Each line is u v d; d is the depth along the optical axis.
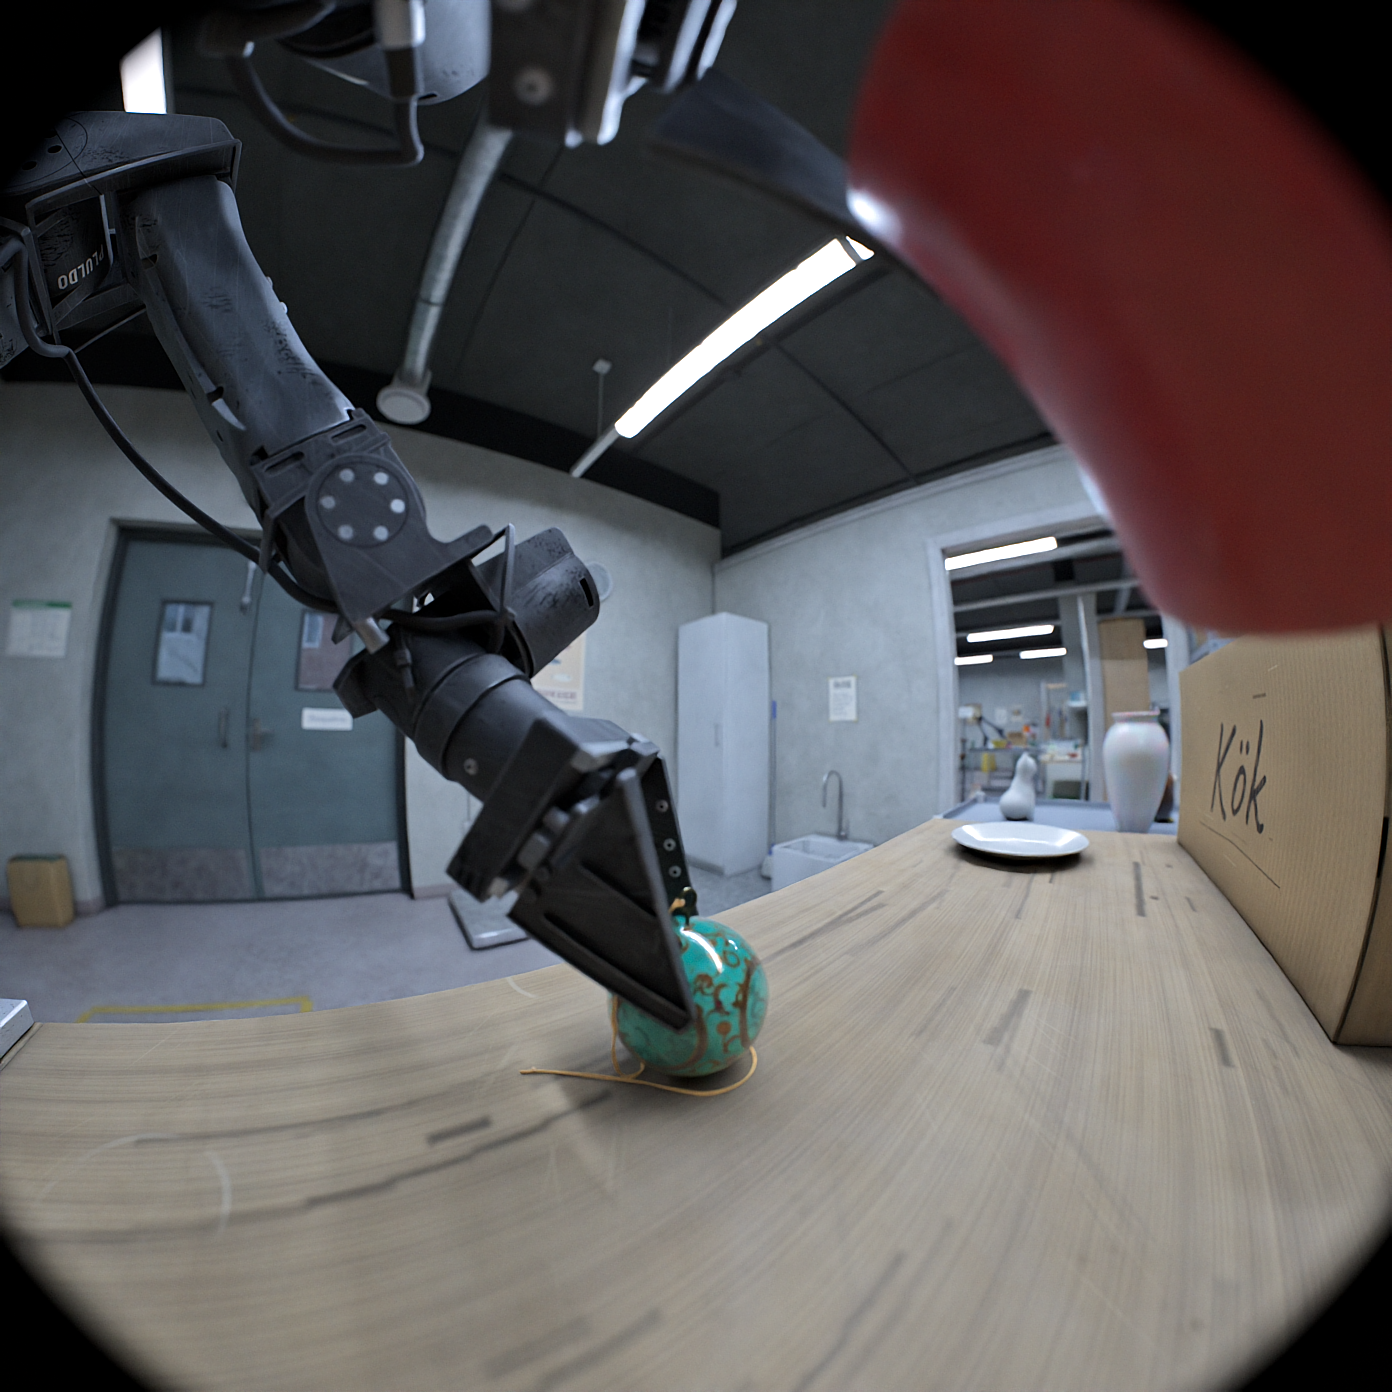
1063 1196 0.064
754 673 3.255
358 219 0.944
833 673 2.909
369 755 2.237
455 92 0.050
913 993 0.211
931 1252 0.062
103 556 1.029
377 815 2.247
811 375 2.183
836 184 0.052
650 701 3.413
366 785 2.215
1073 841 0.422
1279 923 0.119
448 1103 0.124
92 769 1.061
